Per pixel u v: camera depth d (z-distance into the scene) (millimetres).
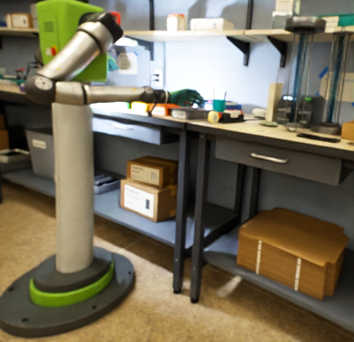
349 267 1514
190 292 1500
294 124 1237
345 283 1387
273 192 1941
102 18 1144
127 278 1580
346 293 1322
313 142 1051
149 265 1771
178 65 2203
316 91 1713
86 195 1423
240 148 1217
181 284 1564
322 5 1641
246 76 1929
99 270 1482
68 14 1179
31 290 1417
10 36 3250
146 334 1320
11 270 1689
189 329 1355
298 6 1560
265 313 1479
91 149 1412
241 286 1650
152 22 2248
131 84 2481
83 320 1340
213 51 2032
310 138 1109
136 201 1871
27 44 3129
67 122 1315
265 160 1165
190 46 2124
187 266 1784
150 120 1416
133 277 1598
